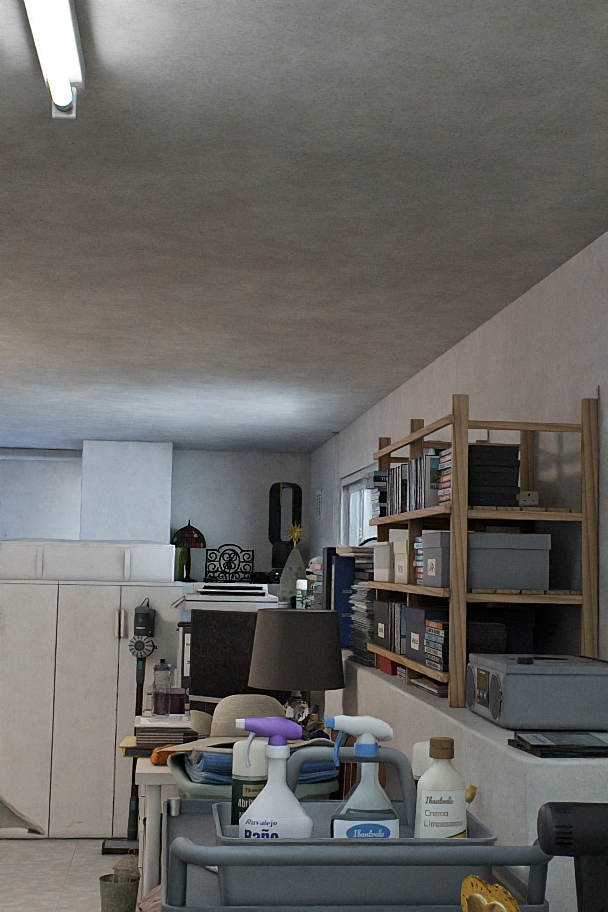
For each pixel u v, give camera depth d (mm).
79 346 4377
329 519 7317
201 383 5219
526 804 1959
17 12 1712
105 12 1705
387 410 5463
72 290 3467
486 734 2248
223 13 1699
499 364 3613
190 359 4605
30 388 5491
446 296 3438
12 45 1822
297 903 1695
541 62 1840
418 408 4778
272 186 2469
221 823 1923
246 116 2086
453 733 2448
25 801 6128
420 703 2774
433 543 2812
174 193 2531
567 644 2929
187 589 7776
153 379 5135
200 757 3197
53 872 5490
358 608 3853
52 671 6190
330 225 2744
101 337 4190
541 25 1716
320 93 1978
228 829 1804
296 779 1818
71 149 2275
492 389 3683
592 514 2734
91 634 6223
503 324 3583
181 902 1674
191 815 2393
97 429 7161
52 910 4901
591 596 2719
